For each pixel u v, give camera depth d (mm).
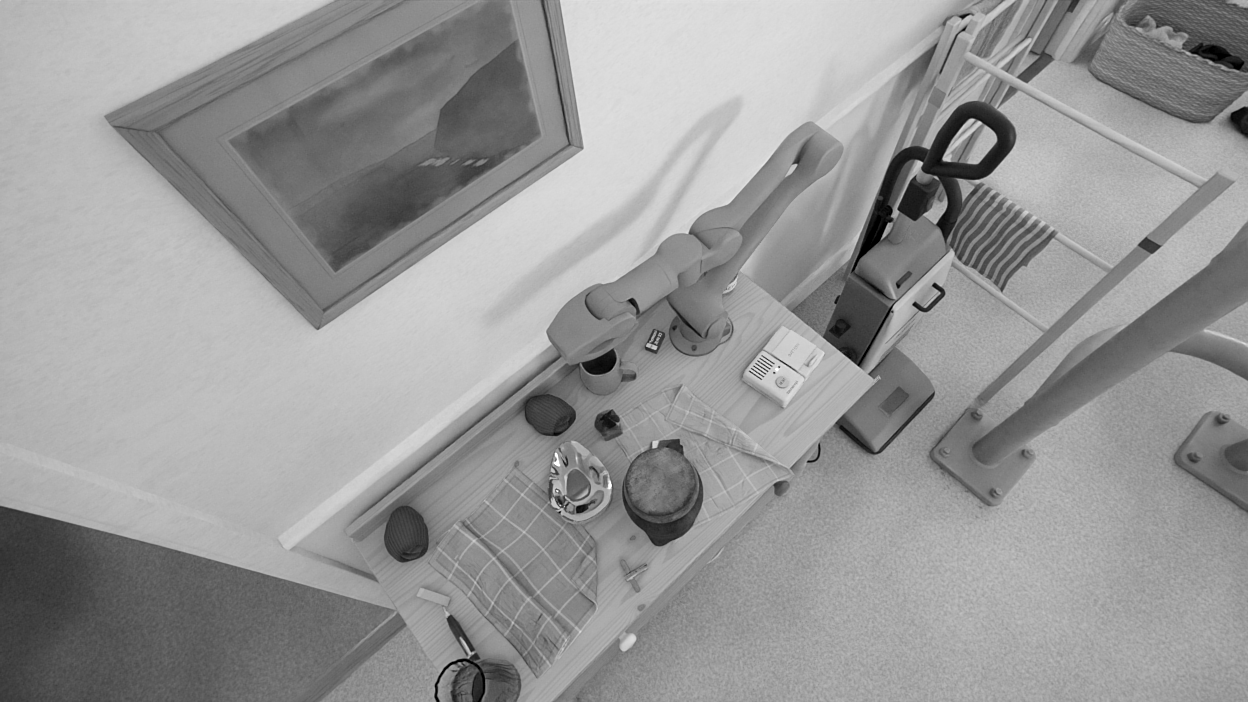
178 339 664
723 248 1023
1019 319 2177
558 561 1100
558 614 1058
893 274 1483
